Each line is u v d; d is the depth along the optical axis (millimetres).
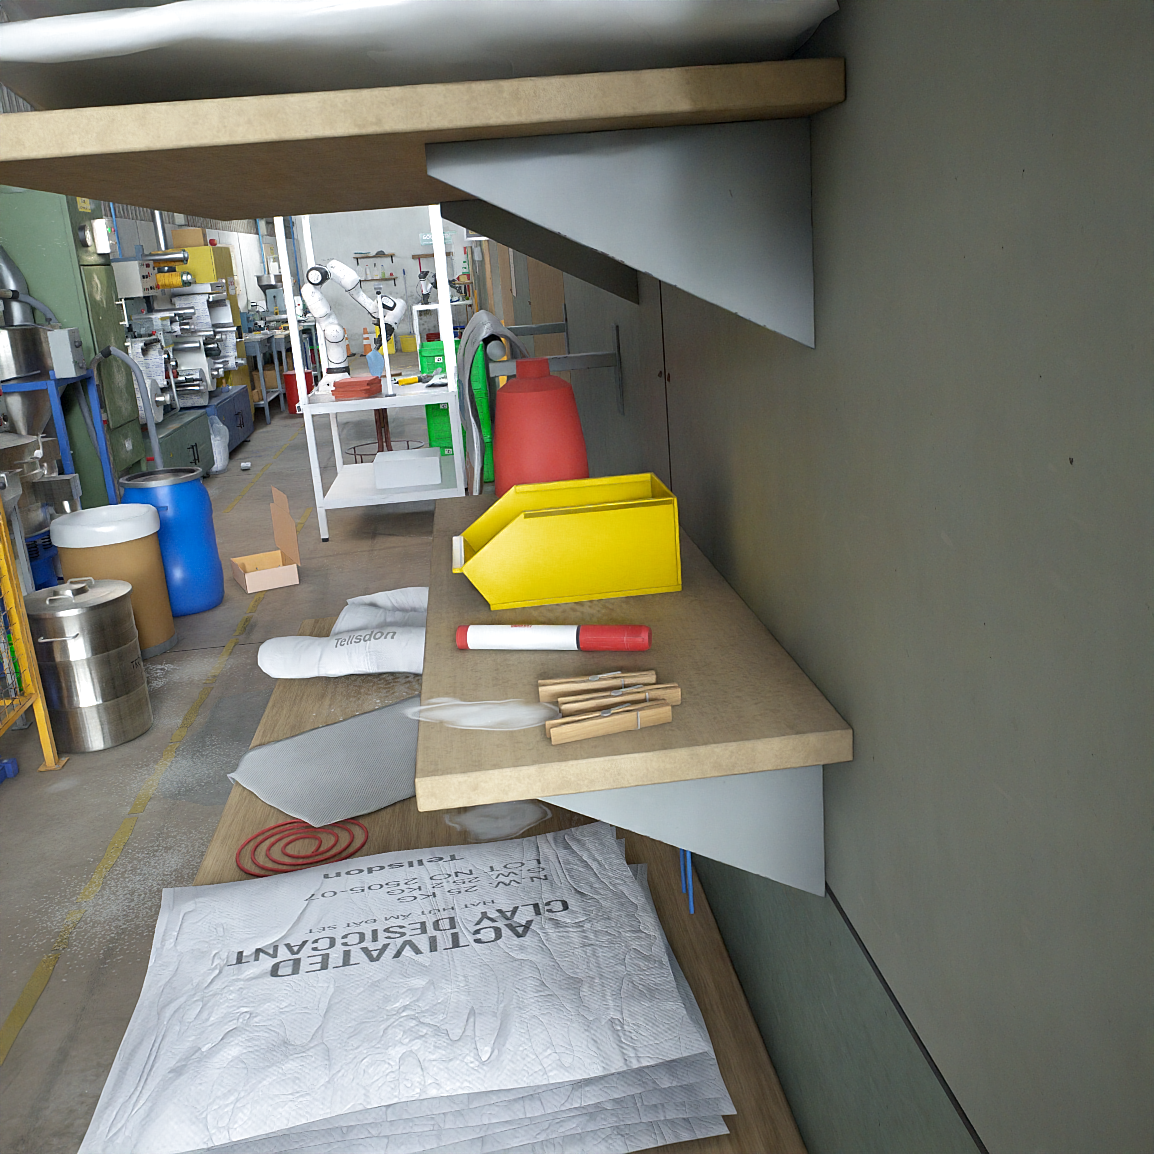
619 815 688
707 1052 856
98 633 3637
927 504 491
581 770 615
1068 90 348
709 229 602
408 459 6414
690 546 1023
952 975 517
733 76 529
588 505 871
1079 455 364
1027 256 384
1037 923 426
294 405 12064
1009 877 447
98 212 6106
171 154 535
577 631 773
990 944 471
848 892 667
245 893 1086
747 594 849
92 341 5796
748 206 601
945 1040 534
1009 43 381
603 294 1507
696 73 527
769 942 895
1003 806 446
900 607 536
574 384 2040
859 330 553
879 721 582
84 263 5790
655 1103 846
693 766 621
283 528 5618
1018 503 408
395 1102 810
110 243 6024
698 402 958
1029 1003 440
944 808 507
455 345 7910
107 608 3652
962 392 445
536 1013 882
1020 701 422
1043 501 390
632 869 1187
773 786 693
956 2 416
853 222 546
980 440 433
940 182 445
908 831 556
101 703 3677
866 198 526
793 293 616
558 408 1186
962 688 474
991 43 393
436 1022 880
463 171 582
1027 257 384
